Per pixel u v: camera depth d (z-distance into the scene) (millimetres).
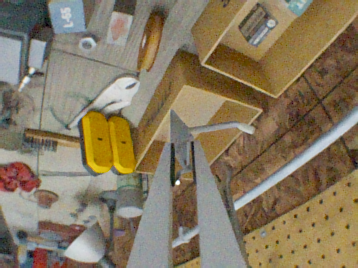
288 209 407
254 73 455
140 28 422
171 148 176
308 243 328
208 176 154
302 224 347
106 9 382
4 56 283
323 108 383
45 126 583
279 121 470
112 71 488
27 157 673
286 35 444
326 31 360
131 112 591
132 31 425
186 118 627
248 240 439
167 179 156
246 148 542
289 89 460
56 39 407
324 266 293
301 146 412
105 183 845
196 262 567
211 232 127
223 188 414
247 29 406
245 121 508
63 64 453
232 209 385
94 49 441
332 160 352
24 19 294
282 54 447
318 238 318
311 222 334
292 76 416
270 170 466
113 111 579
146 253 121
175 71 450
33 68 435
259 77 456
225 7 338
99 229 770
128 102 540
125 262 1106
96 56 454
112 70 486
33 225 1125
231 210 386
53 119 568
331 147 358
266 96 516
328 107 375
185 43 461
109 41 316
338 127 325
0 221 3016
